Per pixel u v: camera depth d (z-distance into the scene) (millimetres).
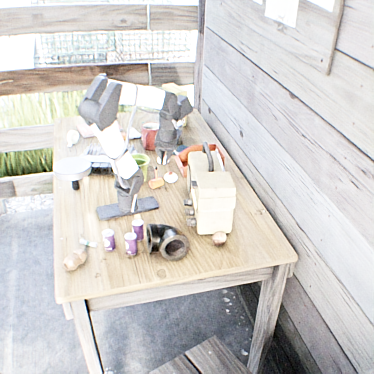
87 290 1061
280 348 1649
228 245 1264
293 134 1272
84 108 1059
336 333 1211
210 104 2027
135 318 1961
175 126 1316
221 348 1338
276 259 1236
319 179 1170
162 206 1389
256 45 1418
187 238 1271
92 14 1955
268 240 1304
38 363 1702
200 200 1192
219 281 1250
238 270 1203
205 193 1182
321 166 1149
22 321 1863
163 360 1795
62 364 1715
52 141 2294
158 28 2116
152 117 1959
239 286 2035
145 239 1246
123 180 1275
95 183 1460
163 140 1371
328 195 1139
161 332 1913
